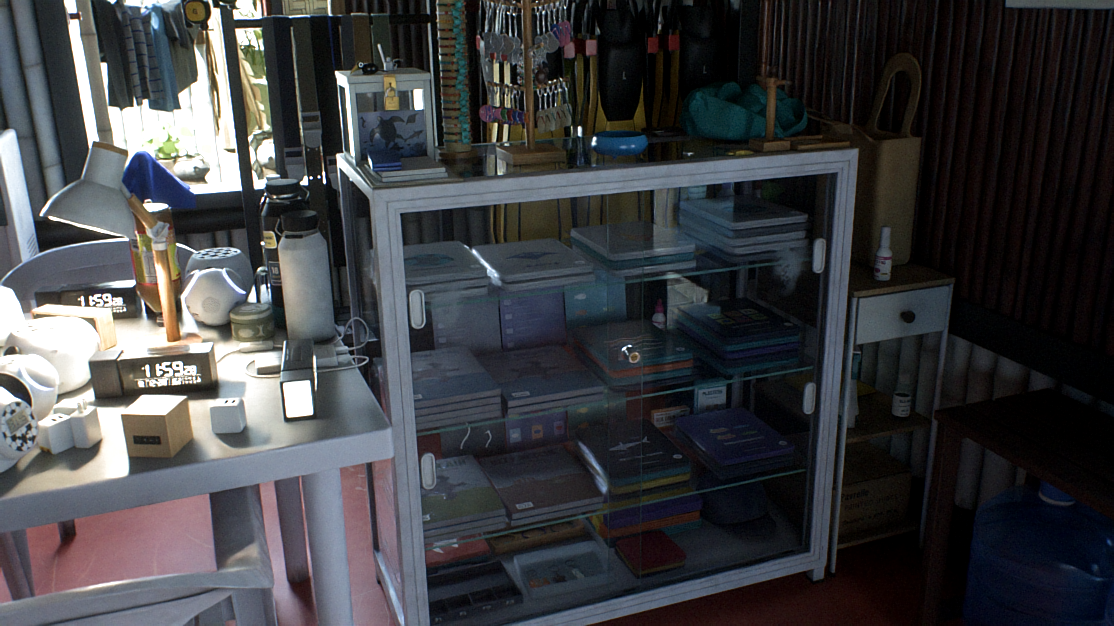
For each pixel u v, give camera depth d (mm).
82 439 1447
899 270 2271
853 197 2031
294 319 1853
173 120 5225
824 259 2075
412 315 1772
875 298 2144
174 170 5065
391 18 3077
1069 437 1786
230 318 1898
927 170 2273
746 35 2349
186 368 1636
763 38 2385
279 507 2303
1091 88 1840
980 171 2129
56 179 3139
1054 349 1984
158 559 2473
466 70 1925
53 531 2611
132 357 1616
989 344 2151
